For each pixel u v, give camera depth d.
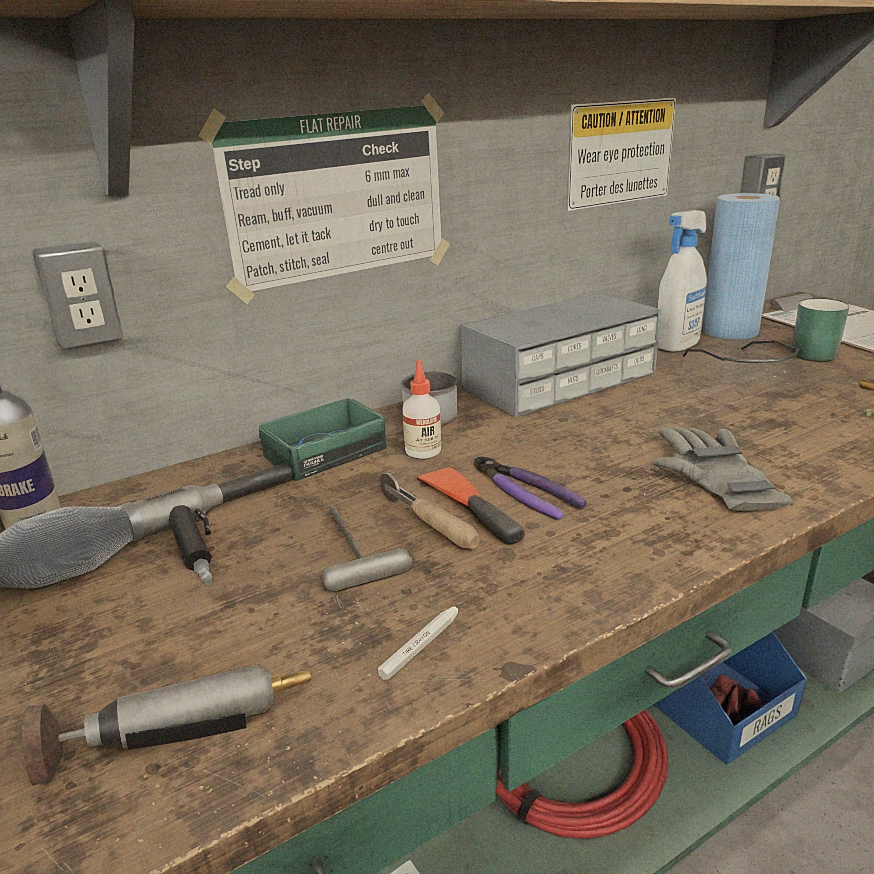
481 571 0.812
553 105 1.218
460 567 0.820
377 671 0.680
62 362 0.953
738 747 1.357
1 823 0.553
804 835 1.466
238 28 0.927
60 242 0.904
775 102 1.470
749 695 1.453
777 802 1.534
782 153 1.570
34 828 0.548
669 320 1.385
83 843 0.536
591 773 1.352
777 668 1.464
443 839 1.246
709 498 0.931
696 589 0.774
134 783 0.580
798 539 0.858
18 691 0.674
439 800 0.701
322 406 1.112
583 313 1.263
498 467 1.006
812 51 1.385
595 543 0.852
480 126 1.159
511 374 1.149
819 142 1.623
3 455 0.845
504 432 1.124
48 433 0.974
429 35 1.063
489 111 1.158
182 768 0.591
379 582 0.801
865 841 1.451
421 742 0.619
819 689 1.513
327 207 1.070
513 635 0.717
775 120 1.480
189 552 0.820
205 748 0.608
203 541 0.841
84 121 0.874
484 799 0.741
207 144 0.955
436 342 1.259
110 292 0.913
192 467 1.058
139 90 0.893
